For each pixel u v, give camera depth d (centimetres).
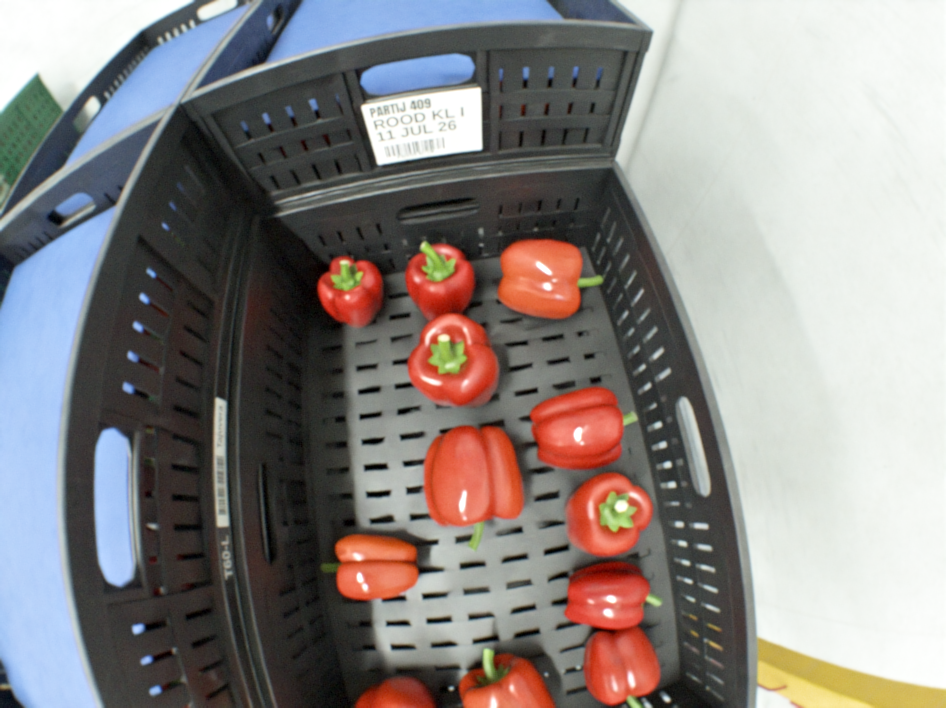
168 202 23.0
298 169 33.5
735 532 23.2
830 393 56.2
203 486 23.0
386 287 49.5
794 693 22.2
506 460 33.7
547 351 45.4
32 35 28.3
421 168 36.1
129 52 42.5
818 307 58.1
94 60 48.7
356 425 42.6
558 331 46.4
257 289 34.6
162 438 19.9
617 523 30.7
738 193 76.5
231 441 27.1
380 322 47.6
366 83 30.0
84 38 41.3
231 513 24.8
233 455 26.6
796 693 21.8
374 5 39.8
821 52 37.2
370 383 44.5
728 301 89.7
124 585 12.6
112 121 35.7
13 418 17.9
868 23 23.6
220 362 28.4
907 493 33.7
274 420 34.3
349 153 33.0
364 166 34.5
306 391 43.6
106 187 24.8
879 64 26.2
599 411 34.5
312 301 49.1
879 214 38.3
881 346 42.4
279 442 34.4
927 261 29.9
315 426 42.6
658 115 101.2
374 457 41.1
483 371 34.5
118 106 37.9
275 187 34.8
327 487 39.8
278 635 23.4
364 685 30.3
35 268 24.9
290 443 36.7
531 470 54.8
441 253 42.3
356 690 30.0
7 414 18.0
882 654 25.7
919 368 33.6
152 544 16.2
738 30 55.2
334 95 27.0
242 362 30.1
